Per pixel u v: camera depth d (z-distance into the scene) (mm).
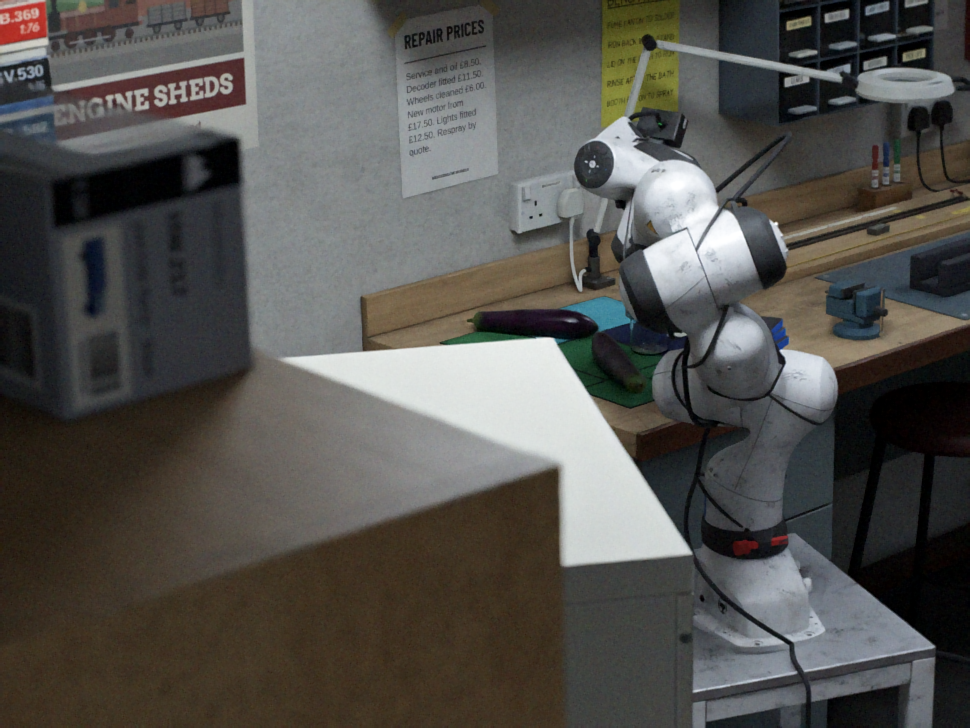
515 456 1080
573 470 2411
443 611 1046
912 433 4582
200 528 1011
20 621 927
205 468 1073
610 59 4537
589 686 2242
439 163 4335
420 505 1028
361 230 4261
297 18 4067
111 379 1141
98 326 1129
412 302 4349
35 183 1099
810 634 3604
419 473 1063
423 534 1028
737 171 3619
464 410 2574
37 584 961
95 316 1126
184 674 965
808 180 4956
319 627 1004
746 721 4208
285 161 4122
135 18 3864
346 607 1011
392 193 4286
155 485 1056
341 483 1054
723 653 3566
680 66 4658
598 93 4540
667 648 2244
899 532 5425
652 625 2234
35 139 1165
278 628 990
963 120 5236
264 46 4038
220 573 966
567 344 4246
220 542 997
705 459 3983
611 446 2470
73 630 925
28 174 1104
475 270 4426
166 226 1142
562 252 4552
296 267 4190
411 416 1129
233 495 1044
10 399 1161
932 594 5395
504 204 4457
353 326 4300
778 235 3286
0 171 1119
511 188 4449
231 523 1015
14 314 1139
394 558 1021
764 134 4850
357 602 1014
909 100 4411
